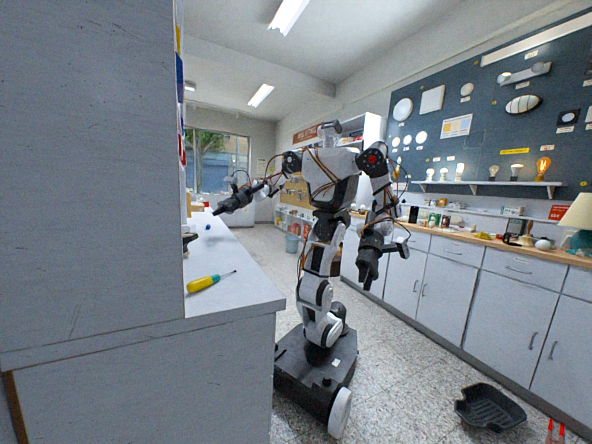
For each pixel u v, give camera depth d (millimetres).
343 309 1494
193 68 3314
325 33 2388
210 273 625
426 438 1024
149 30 312
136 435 419
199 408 469
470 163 1841
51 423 352
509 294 1263
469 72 1825
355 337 1455
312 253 1179
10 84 264
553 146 1415
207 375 462
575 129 1331
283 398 1177
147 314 385
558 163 1398
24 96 271
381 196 1007
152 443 436
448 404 1199
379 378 1342
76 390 359
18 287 303
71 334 341
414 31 2271
